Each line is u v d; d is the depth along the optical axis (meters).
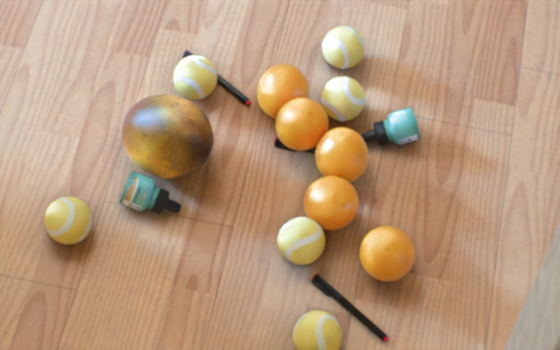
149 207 2.060
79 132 2.150
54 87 2.194
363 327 2.000
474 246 2.089
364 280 2.043
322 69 2.253
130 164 2.125
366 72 2.256
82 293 1.997
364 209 2.111
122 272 2.021
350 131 2.086
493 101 2.243
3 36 2.242
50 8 2.281
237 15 2.302
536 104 2.246
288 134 2.099
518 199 2.141
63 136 2.144
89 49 2.241
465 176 2.158
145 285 2.012
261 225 2.082
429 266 2.064
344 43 2.204
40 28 2.257
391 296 2.031
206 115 2.186
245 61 2.250
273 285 2.027
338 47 2.206
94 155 2.129
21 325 1.962
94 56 2.234
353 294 2.029
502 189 2.150
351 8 2.329
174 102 2.034
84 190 2.093
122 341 1.960
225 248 2.055
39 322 1.967
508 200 2.139
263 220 2.087
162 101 2.038
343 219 2.033
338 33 2.213
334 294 2.015
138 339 1.963
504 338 2.007
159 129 2.018
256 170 2.136
